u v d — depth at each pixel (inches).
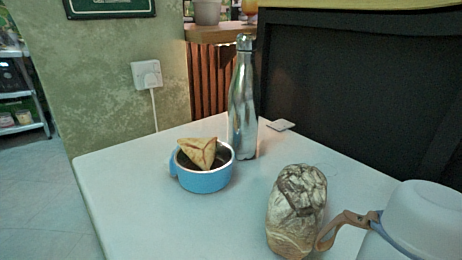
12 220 61.63
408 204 8.13
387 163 27.68
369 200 20.37
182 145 22.03
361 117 28.54
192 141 22.05
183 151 22.09
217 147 23.74
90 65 28.28
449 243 7.67
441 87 22.15
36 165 81.45
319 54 30.42
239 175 23.10
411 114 24.45
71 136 29.89
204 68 44.23
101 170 23.81
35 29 24.26
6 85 83.85
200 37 31.37
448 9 20.80
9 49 82.52
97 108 30.52
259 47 35.80
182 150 22.68
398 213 8.44
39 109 90.72
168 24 32.02
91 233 57.80
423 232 7.88
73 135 29.98
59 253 53.31
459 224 7.46
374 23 23.37
